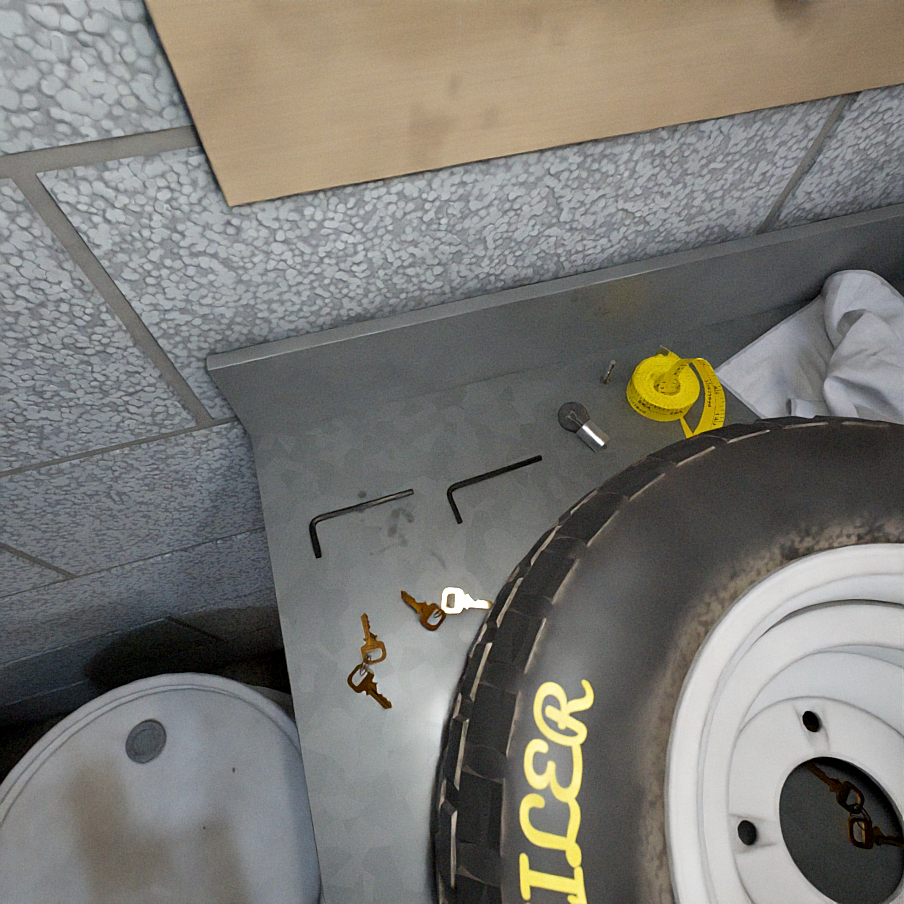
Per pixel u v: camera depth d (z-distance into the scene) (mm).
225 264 312
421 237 336
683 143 333
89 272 295
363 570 390
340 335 371
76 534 524
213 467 493
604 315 434
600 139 313
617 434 444
